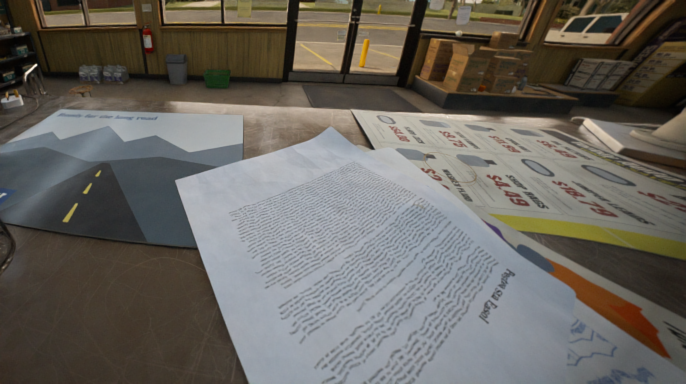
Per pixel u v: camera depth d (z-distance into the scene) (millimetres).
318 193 310
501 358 138
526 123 481
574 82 2945
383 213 265
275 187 323
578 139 400
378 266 213
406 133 443
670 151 340
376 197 289
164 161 376
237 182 330
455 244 220
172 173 349
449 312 168
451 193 286
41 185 316
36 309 176
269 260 225
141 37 3765
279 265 221
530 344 144
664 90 2703
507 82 2638
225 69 3817
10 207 275
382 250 228
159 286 203
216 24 3582
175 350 158
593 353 141
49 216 267
